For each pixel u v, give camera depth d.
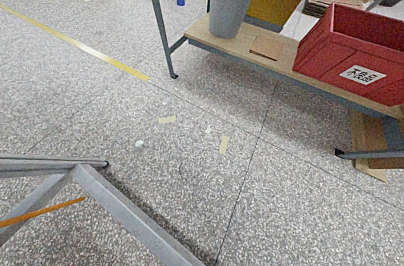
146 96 0.598
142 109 0.562
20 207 0.270
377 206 0.432
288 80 0.493
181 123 0.540
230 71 0.715
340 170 0.484
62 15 0.892
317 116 0.600
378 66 0.347
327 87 0.443
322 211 0.416
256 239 0.373
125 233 0.362
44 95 0.568
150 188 0.419
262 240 0.372
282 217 0.402
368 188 0.459
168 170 0.449
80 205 0.387
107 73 0.653
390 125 0.420
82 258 0.334
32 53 0.692
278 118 0.581
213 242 0.364
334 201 0.432
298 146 0.521
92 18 0.896
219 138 0.518
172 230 0.371
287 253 0.362
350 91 0.435
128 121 0.530
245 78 0.695
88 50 0.729
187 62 0.730
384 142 0.475
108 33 0.821
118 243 0.351
